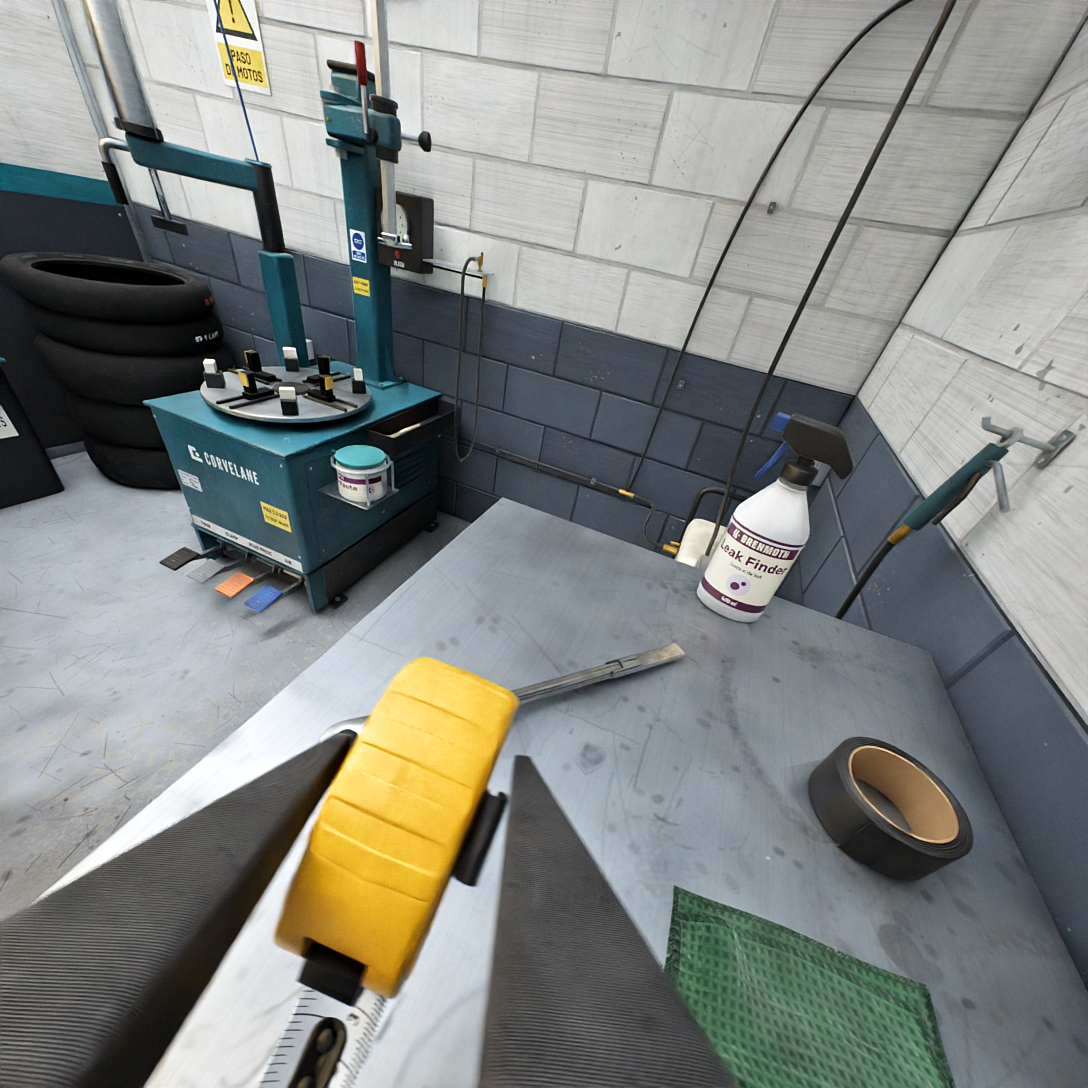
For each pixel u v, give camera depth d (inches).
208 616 62.56
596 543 27.62
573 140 54.51
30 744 46.72
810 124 46.92
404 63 57.30
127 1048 2.26
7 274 64.34
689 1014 2.52
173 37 66.62
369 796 3.74
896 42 42.86
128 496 80.38
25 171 72.02
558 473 78.31
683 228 54.67
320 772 4.01
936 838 15.00
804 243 51.34
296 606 66.64
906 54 42.97
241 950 10.99
